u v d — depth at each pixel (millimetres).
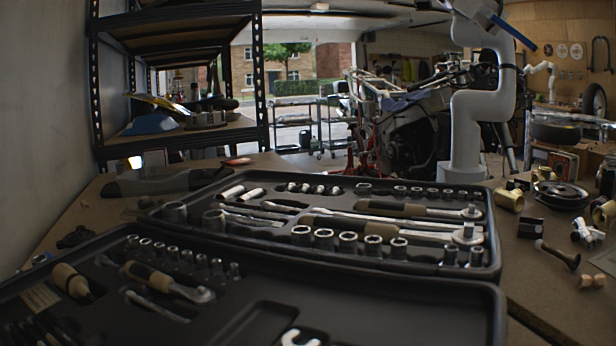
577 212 526
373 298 321
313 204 575
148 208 671
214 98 2068
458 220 476
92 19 888
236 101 1654
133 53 1713
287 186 679
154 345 250
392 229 441
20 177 468
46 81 605
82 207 668
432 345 247
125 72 1686
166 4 1233
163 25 1239
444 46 9855
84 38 894
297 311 307
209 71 3563
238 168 971
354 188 647
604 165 536
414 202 560
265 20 6361
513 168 1602
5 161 410
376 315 295
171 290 343
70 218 610
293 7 6055
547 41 4198
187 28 1389
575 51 3729
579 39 3610
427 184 608
